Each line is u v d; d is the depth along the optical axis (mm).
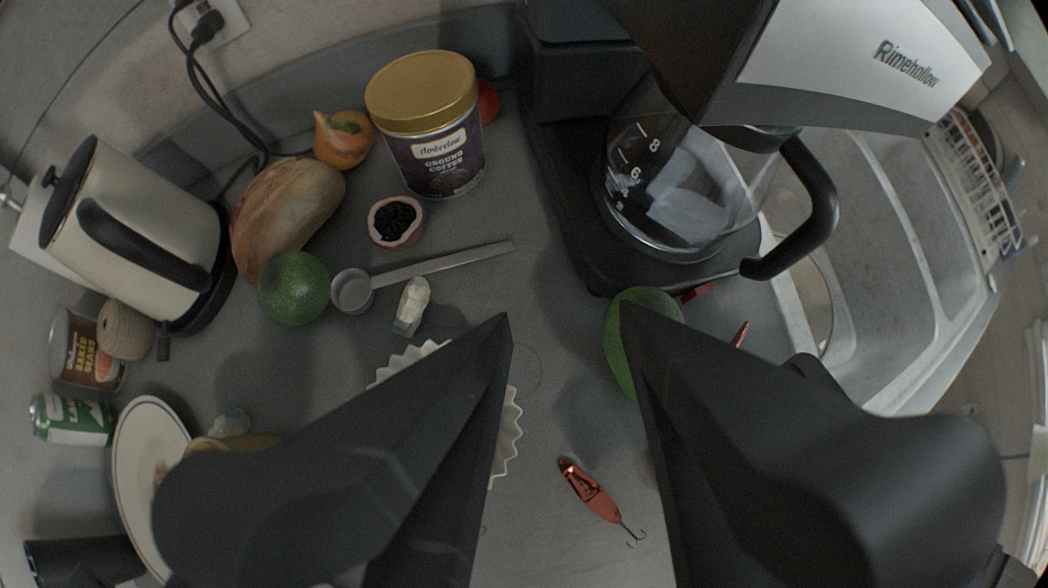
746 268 221
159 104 242
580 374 284
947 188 373
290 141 375
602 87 273
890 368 304
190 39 198
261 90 294
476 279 311
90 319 232
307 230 287
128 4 106
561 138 308
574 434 270
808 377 116
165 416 250
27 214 104
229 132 324
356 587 225
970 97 344
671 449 53
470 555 53
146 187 194
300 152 354
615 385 281
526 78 283
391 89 238
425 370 57
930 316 296
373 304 305
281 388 282
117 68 158
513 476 260
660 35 88
